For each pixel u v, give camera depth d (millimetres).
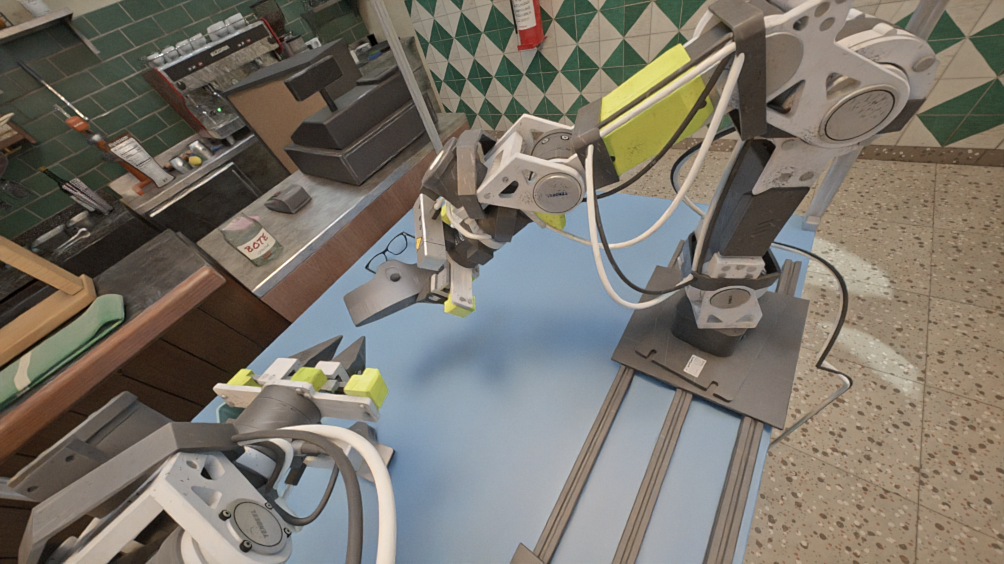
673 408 430
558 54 2205
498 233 342
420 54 2886
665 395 462
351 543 95
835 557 887
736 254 322
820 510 950
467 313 388
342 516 485
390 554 90
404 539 443
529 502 428
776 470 1033
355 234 988
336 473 221
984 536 837
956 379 1046
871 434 1022
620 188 281
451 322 663
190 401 1045
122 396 196
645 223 680
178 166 1986
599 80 2174
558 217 337
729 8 209
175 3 2104
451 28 2526
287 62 1591
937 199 1445
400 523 457
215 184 2042
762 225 292
